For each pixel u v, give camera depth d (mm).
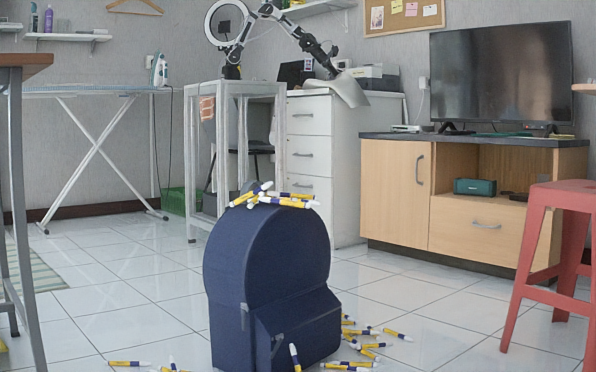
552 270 1307
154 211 3187
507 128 2199
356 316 1541
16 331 1254
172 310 1573
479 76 2101
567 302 1050
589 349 979
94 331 1359
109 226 2863
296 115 2416
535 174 2063
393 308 1600
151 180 3423
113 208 3250
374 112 2486
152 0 3308
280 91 2319
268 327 1077
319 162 2383
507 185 2178
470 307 1570
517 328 1364
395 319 1504
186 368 1175
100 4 3067
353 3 2827
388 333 1395
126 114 3276
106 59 3143
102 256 2195
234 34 3769
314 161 2409
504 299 1621
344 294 1752
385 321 1492
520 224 1742
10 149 837
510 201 1865
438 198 2030
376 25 2744
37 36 2701
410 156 2129
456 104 2209
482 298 1648
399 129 2416
